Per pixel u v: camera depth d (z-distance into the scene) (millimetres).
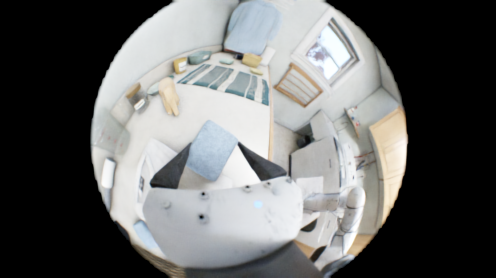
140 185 61
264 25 230
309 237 328
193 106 232
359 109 537
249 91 352
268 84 470
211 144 134
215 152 134
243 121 277
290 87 971
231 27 262
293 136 1761
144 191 63
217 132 142
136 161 87
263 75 523
